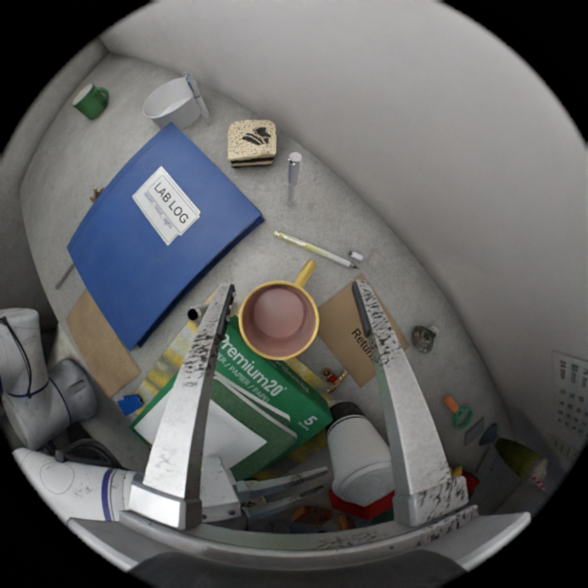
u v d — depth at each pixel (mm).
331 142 263
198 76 275
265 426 258
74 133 275
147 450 418
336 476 194
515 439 421
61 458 75
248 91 258
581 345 89
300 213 332
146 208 277
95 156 294
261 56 164
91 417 379
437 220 230
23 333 190
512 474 459
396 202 272
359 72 126
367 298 101
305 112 236
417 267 348
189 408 61
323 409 294
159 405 237
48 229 292
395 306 350
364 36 83
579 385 95
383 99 141
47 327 635
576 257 72
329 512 364
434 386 365
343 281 342
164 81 291
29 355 200
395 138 177
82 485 65
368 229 340
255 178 325
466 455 395
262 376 277
